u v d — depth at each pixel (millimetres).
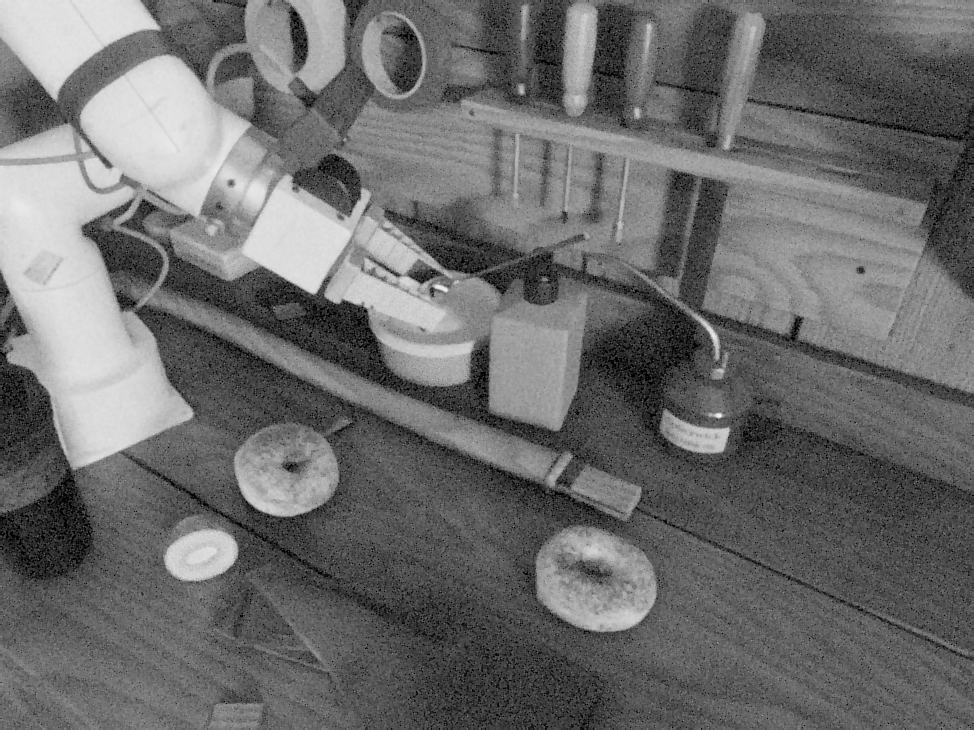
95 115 440
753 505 690
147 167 456
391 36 812
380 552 643
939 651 574
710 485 710
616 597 574
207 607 598
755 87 636
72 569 622
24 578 618
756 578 626
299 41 887
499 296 855
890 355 712
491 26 741
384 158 908
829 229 663
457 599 586
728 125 624
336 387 788
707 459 729
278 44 855
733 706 538
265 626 574
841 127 616
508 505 687
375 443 751
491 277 896
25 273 633
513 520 673
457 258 910
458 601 585
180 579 619
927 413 688
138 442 748
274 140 530
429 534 659
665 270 775
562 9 693
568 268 868
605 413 791
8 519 557
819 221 664
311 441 685
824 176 593
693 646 575
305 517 673
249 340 849
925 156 593
